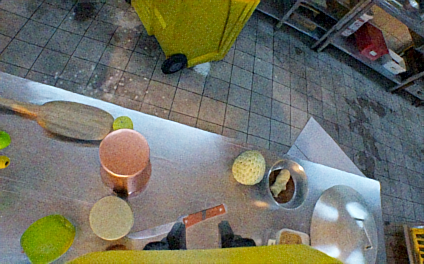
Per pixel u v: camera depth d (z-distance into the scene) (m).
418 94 2.758
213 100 1.721
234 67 1.912
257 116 1.820
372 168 2.158
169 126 0.652
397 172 2.311
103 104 0.602
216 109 1.704
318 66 2.376
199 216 0.585
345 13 1.965
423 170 2.540
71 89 1.359
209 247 0.577
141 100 1.514
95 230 0.380
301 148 1.868
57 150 0.519
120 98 1.464
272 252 0.075
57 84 1.334
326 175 0.806
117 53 1.565
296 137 1.898
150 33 1.473
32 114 0.506
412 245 1.735
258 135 1.761
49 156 0.508
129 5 1.752
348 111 2.308
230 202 0.641
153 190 0.577
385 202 2.071
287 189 0.707
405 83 2.596
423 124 2.948
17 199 0.453
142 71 1.590
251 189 0.678
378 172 2.176
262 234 0.641
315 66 2.354
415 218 2.172
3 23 1.330
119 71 1.525
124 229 0.399
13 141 0.487
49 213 0.468
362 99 2.503
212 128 1.638
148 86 1.568
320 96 2.206
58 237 0.399
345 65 2.615
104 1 1.678
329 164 1.931
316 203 0.739
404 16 1.854
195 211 0.597
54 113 0.518
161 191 0.583
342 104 2.307
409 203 2.216
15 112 0.508
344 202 0.737
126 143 0.360
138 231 0.529
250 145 0.729
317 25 2.144
